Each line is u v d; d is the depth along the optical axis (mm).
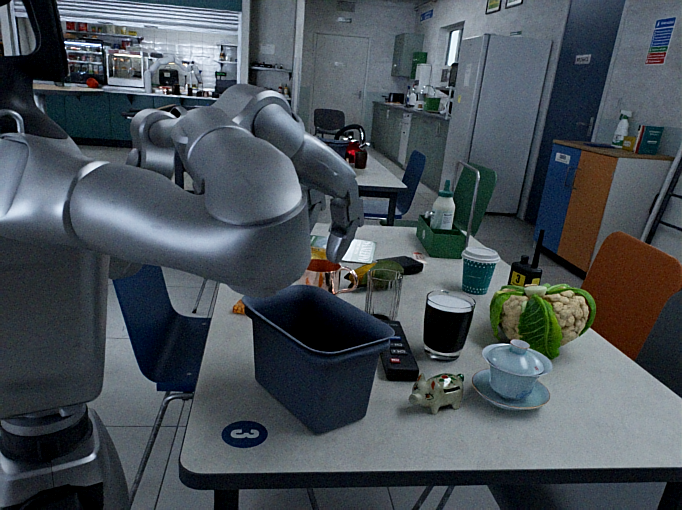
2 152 385
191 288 3060
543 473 679
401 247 1573
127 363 2235
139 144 695
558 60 4875
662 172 3424
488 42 4908
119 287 1240
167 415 1918
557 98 4865
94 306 516
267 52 8357
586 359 975
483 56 4939
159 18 7623
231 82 8254
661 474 701
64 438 600
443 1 8295
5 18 7359
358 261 1402
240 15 7699
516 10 5764
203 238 326
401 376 849
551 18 5025
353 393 711
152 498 1542
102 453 623
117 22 7590
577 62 4563
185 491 1578
